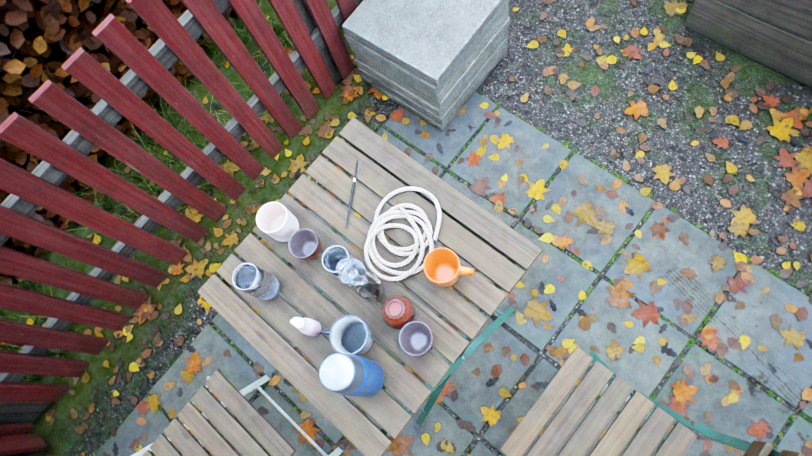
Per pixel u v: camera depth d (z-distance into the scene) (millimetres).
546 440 1380
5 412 1975
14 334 1714
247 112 1953
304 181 1426
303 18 1972
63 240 1648
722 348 1784
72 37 1922
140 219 1921
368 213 1365
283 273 1354
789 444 1672
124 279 2254
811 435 1671
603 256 1946
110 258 1853
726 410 1728
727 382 1753
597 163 2058
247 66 1820
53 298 1757
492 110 2201
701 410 1741
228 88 1812
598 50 2201
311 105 2226
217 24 1622
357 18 2018
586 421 1376
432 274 1269
